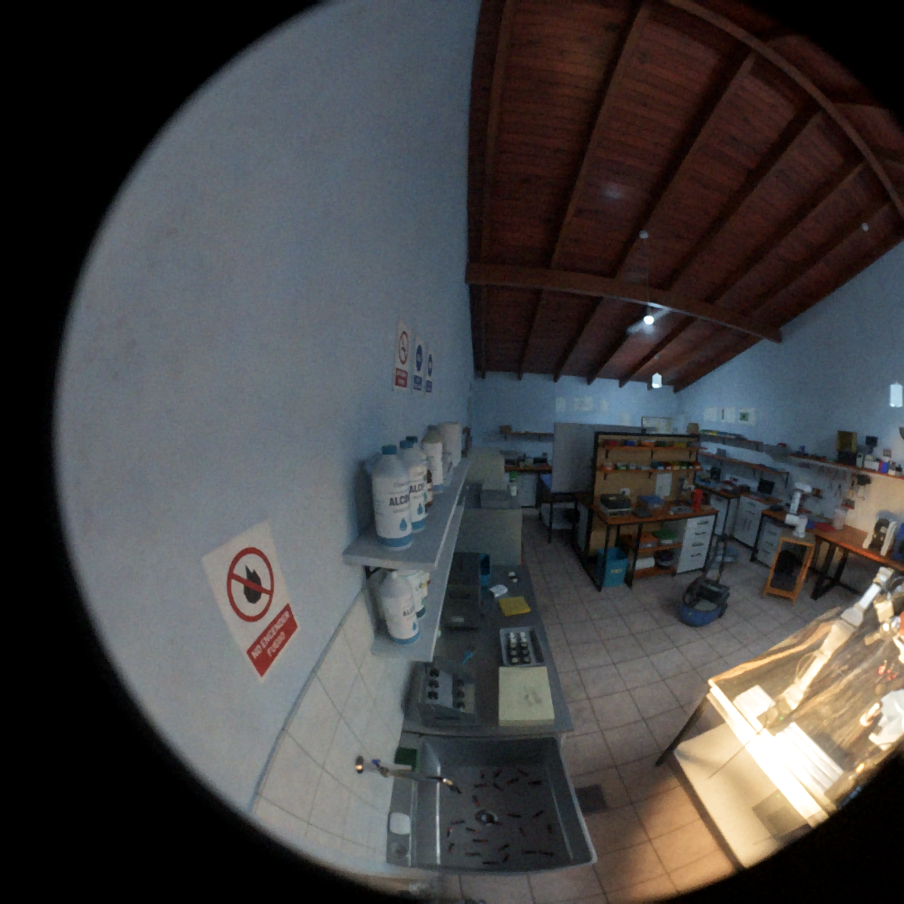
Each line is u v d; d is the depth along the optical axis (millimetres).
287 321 329
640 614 2429
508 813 390
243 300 220
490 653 1066
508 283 2760
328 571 460
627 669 1728
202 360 171
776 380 3550
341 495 556
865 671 359
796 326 3023
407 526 608
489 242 2588
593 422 6174
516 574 1771
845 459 2147
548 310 3815
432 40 275
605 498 3345
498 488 2216
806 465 2952
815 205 1246
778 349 3449
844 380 2296
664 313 3719
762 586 2524
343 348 539
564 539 4252
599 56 701
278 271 275
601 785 749
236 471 241
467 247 2547
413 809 271
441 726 639
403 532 596
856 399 2123
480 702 782
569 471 4001
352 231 460
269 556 288
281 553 320
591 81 924
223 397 215
